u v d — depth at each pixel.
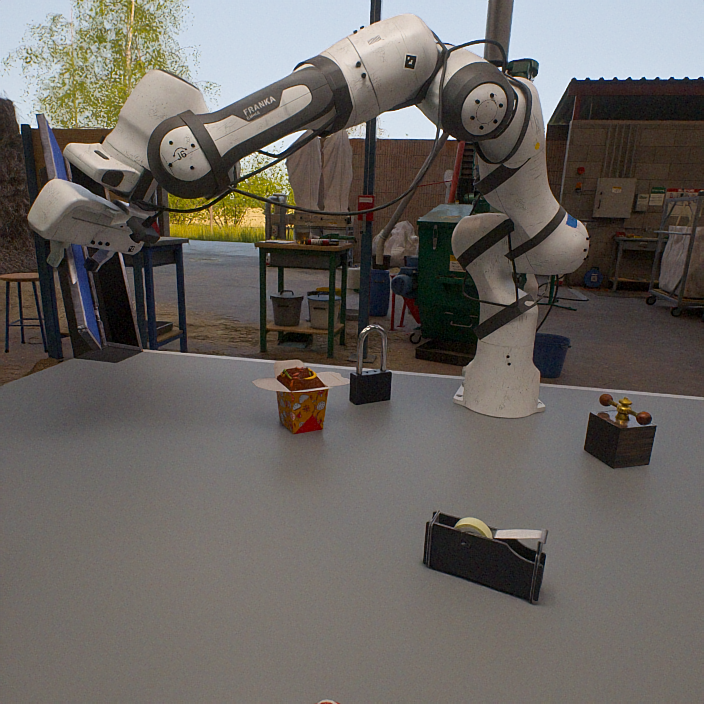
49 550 0.592
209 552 0.599
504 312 0.998
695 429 1.013
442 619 0.513
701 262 6.170
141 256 3.489
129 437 0.886
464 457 0.859
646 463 0.853
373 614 0.516
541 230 0.917
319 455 0.847
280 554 0.600
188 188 0.672
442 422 1.000
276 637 0.484
